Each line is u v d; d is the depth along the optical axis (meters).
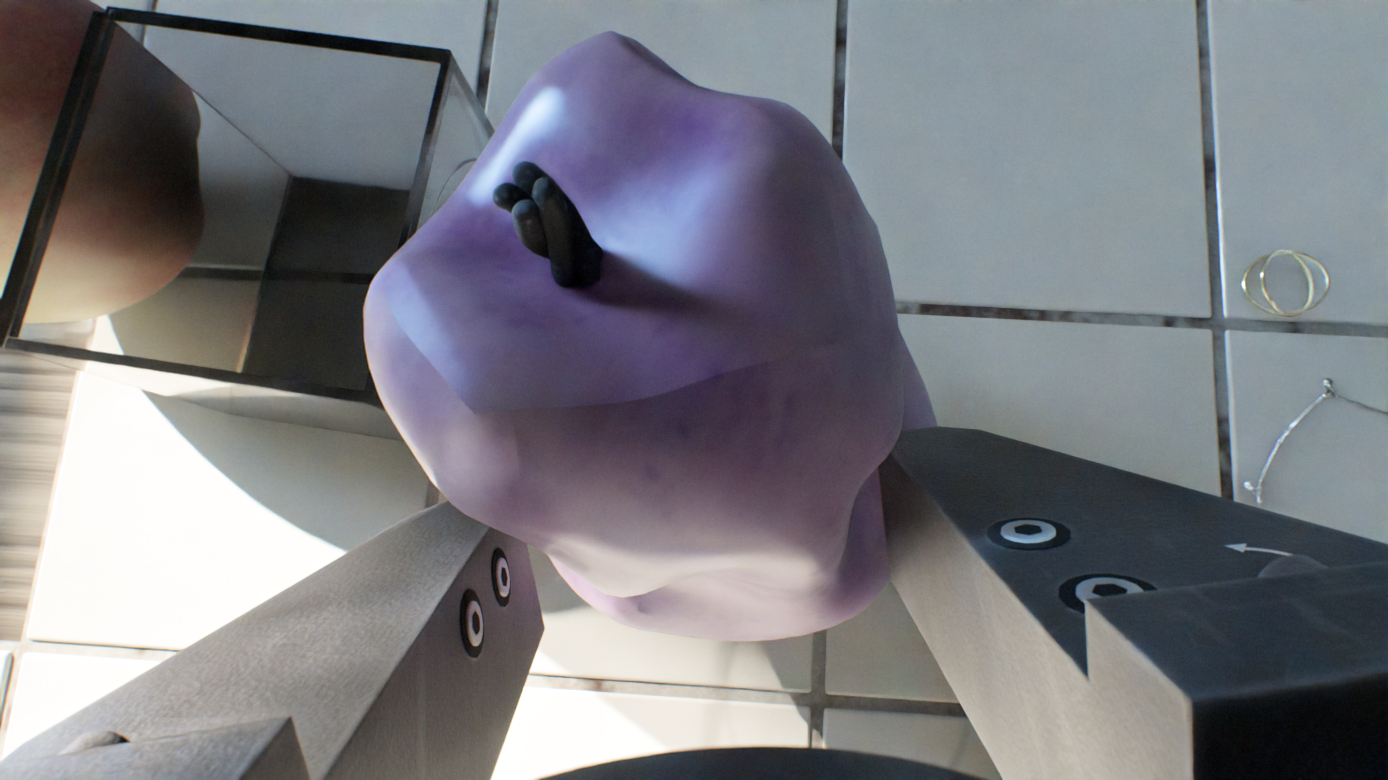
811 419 0.090
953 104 0.248
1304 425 0.227
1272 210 0.239
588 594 0.174
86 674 0.223
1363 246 0.236
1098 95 0.247
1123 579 0.073
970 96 0.248
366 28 0.257
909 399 0.169
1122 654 0.054
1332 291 0.234
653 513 0.091
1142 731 0.053
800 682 0.218
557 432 0.085
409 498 0.230
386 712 0.074
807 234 0.090
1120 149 0.244
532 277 0.096
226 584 0.226
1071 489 0.096
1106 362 0.232
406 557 0.106
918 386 0.177
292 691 0.076
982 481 0.103
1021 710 0.077
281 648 0.086
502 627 0.112
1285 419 0.228
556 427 0.085
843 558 0.152
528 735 0.217
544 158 0.100
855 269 0.094
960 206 0.241
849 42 0.252
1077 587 0.072
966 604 0.090
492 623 0.108
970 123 0.246
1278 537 0.078
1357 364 0.230
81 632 0.225
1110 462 0.227
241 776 0.052
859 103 0.248
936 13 0.253
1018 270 0.237
